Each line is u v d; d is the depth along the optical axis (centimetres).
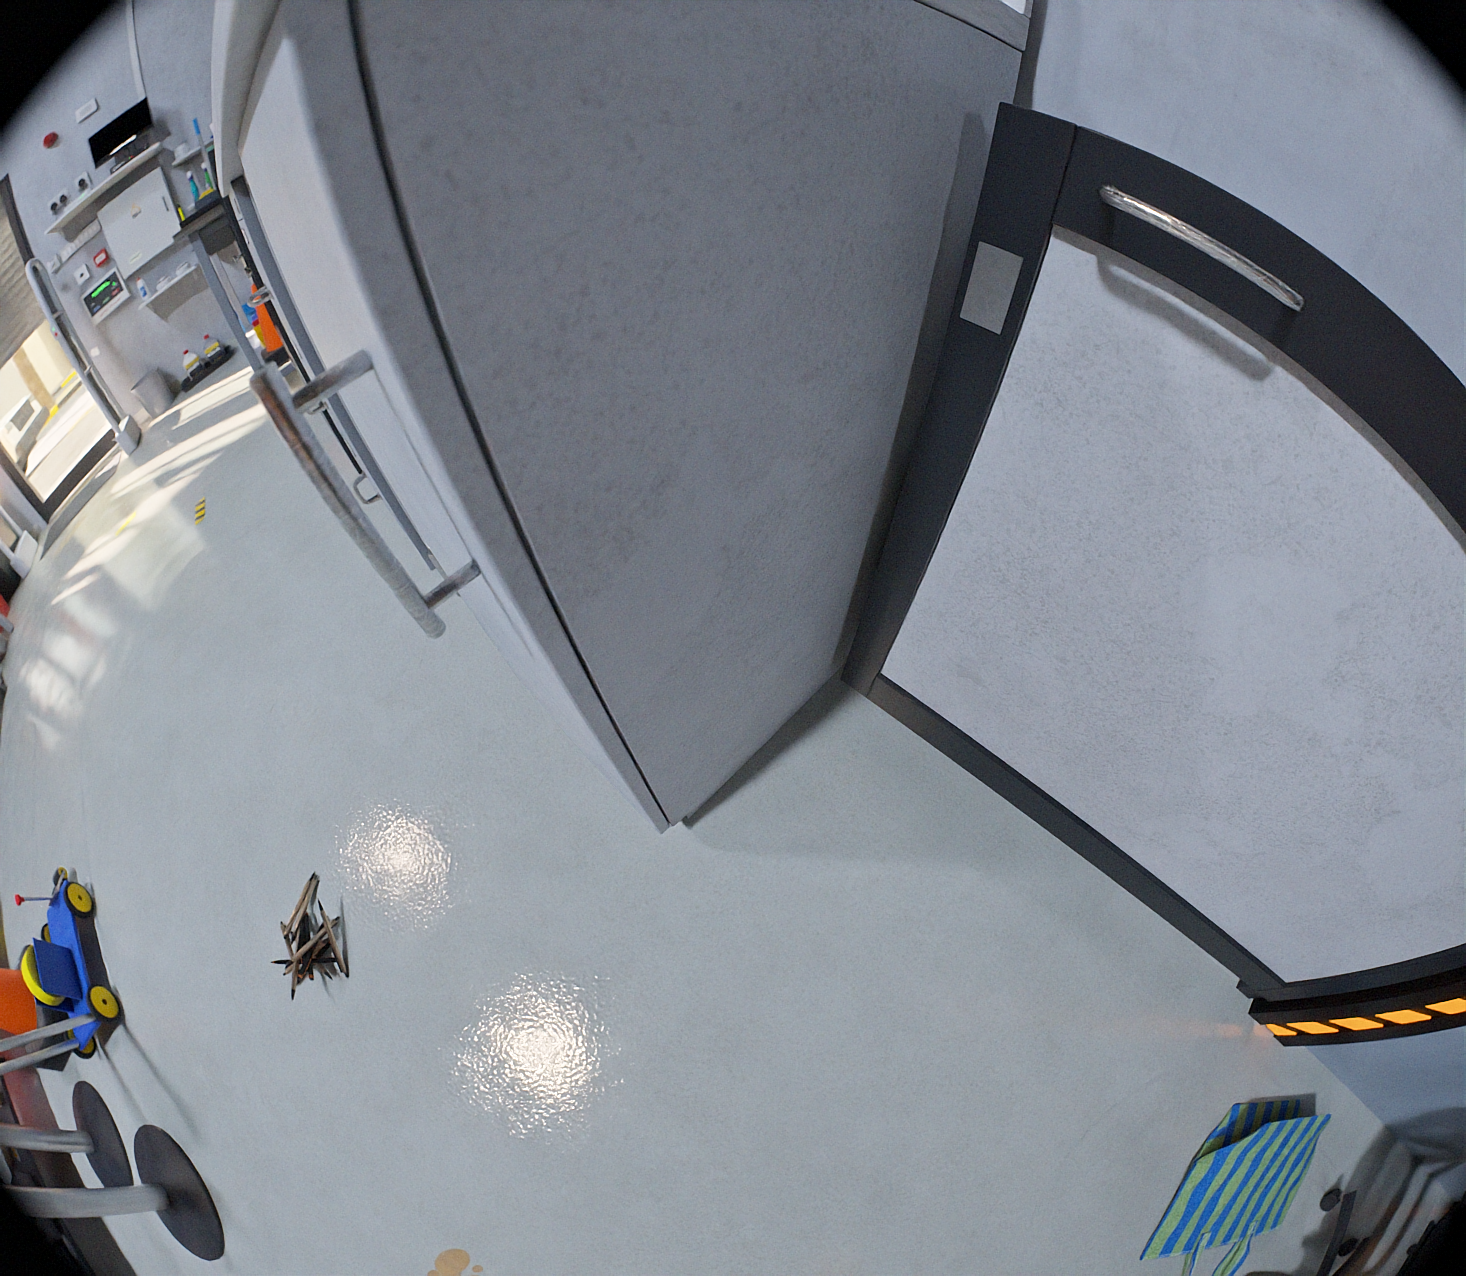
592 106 10.6
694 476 28.1
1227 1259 26.5
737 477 31.2
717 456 28.4
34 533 130.4
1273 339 17.3
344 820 75.5
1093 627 42.7
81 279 82.5
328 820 75.2
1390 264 10.3
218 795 74.9
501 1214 45.1
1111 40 13.8
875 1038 62.2
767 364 26.1
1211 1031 56.1
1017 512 41.0
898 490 54.8
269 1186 36.9
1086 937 67.9
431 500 24.4
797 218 20.0
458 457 16.9
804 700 87.3
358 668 91.1
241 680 88.7
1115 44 13.9
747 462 30.9
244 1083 47.2
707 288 19.7
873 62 14.6
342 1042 56.1
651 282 17.6
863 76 15.1
